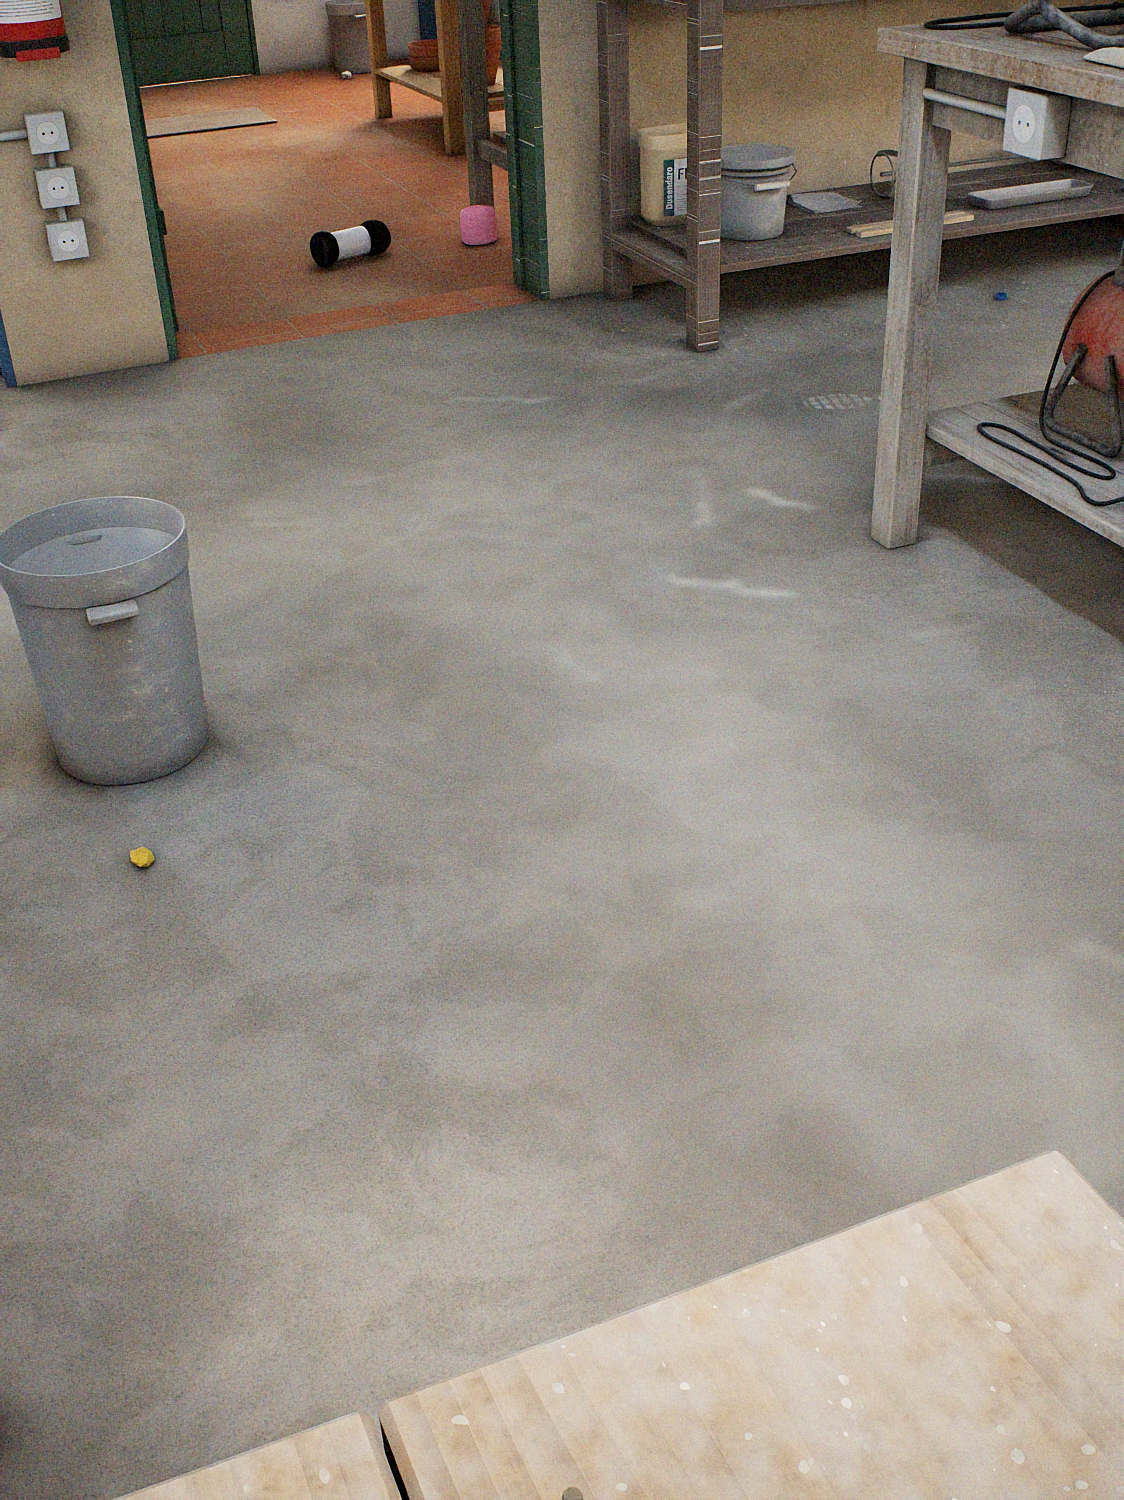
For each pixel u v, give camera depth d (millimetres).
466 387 3572
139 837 2093
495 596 2659
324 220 5010
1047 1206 364
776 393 3454
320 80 7455
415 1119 1633
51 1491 1284
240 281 4430
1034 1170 374
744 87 4059
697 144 3463
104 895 1986
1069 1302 341
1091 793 2088
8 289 3611
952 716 2270
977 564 2690
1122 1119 1589
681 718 2296
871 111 4232
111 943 1903
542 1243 1488
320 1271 1470
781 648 2464
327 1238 1503
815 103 4158
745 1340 337
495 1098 1654
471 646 2511
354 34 7468
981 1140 1574
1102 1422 316
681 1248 1476
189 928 1922
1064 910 1881
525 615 2595
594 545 2817
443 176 5494
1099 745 2188
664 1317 343
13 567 2150
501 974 1825
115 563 2263
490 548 2824
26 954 1891
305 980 1830
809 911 1900
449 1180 1560
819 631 2506
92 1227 1525
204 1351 1398
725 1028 1731
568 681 2402
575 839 2048
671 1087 1657
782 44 4041
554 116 3906
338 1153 1596
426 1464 315
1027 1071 1654
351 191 5354
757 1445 315
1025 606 2551
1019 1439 314
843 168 4284
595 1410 324
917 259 2482
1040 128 2084
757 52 4026
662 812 2093
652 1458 314
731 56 4004
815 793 2116
